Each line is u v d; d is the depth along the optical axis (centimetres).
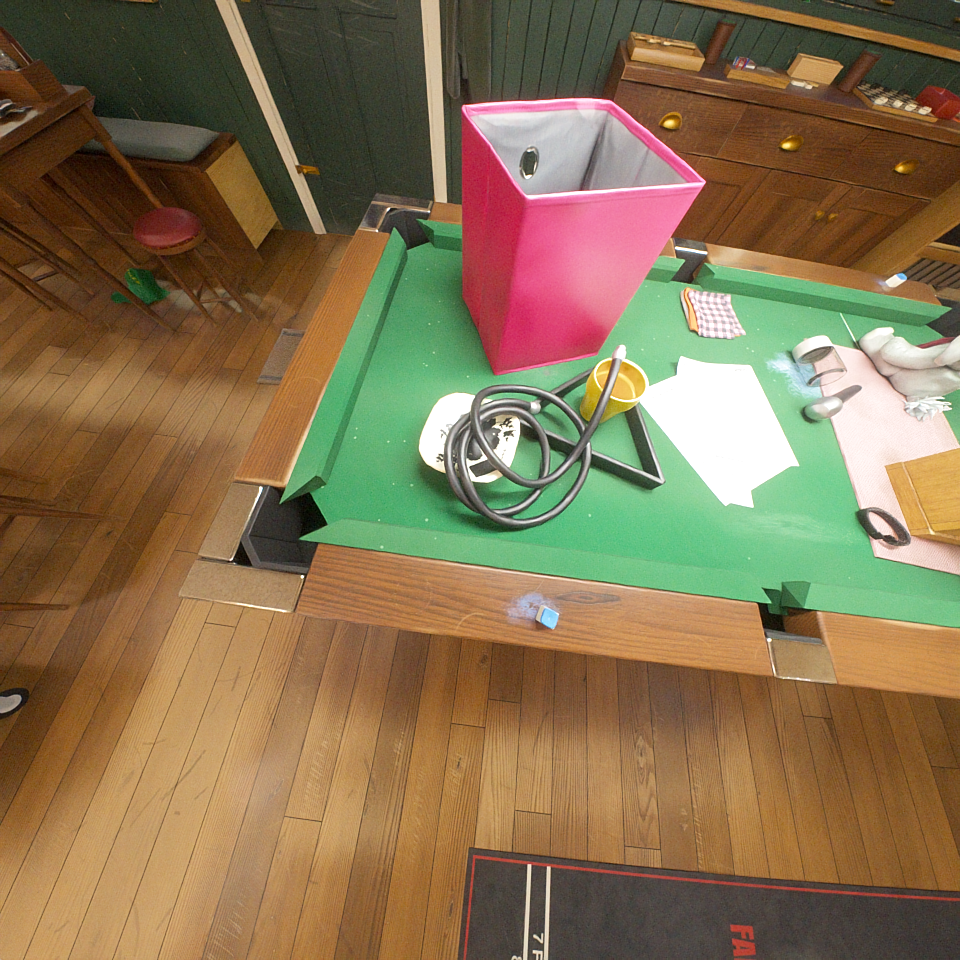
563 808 89.4
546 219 30.5
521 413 42.7
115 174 139.7
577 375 55.9
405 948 76.2
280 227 188.4
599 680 103.3
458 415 45.4
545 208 29.4
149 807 83.4
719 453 50.9
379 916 78.2
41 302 147.8
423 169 152.7
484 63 112.9
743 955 78.8
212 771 87.5
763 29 100.2
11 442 123.0
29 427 126.2
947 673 35.9
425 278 63.9
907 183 112.2
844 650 36.2
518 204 29.7
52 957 70.9
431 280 63.8
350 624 105.2
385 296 56.1
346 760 90.6
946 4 92.8
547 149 42.9
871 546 46.2
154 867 78.7
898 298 66.8
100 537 110.8
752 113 102.2
